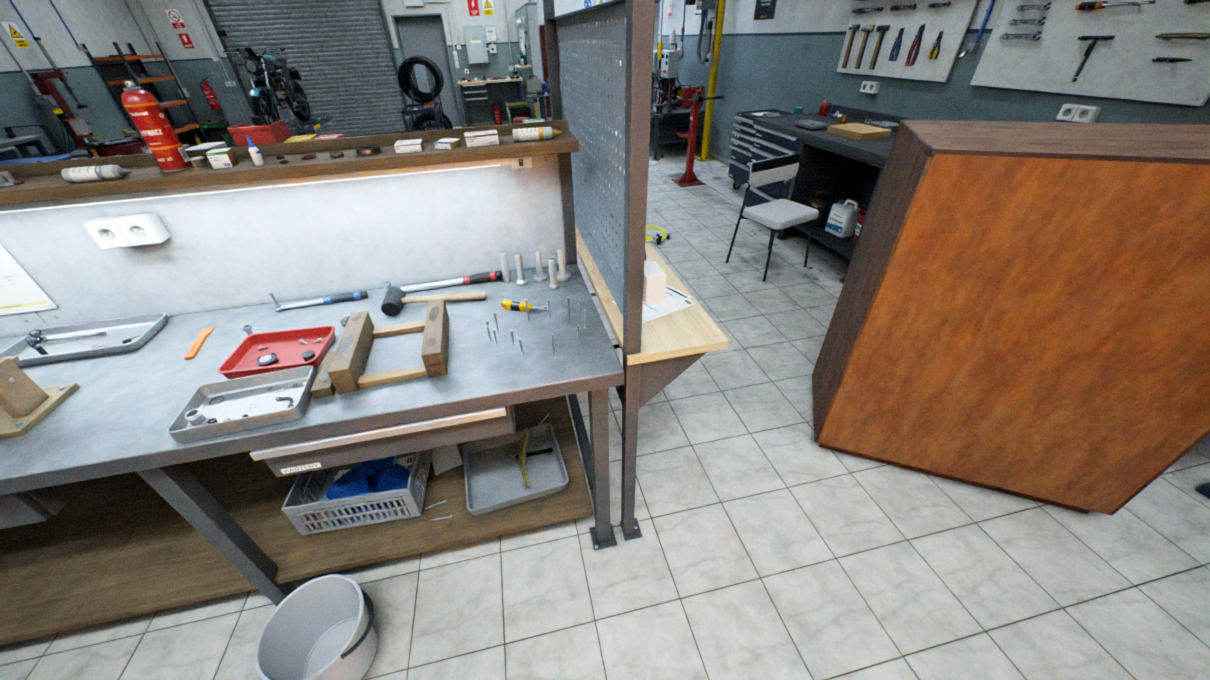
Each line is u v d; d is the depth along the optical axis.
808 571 1.501
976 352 1.434
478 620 1.419
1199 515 1.606
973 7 2.674
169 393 1.074
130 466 0.924
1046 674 1.241
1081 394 1.382
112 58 6.470
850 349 1.609
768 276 3.265
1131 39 2.045
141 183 1.044
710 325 1.218
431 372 1.071
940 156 1.189
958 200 1.227
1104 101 2.192
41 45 5.610
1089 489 1.542
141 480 1.680
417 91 6.753
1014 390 1.454
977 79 2.711
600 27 1.054
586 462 1.696
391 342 1.216
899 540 1.577
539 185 1.400
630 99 0.781
